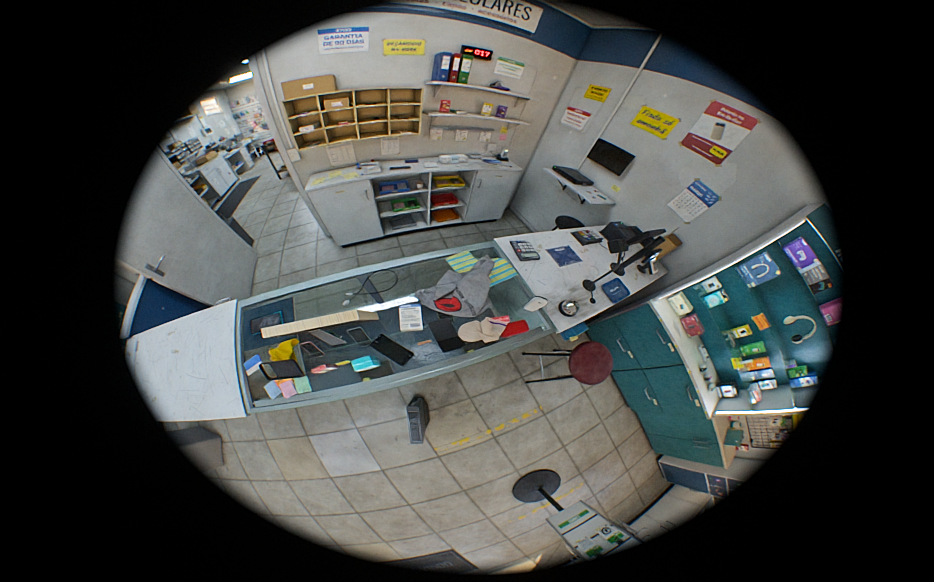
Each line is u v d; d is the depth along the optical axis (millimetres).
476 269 758
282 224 1835
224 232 1009
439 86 776
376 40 342
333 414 995
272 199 2066
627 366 1282
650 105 604
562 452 1072
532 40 497
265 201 2022
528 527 569
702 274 728
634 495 721
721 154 467
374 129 1017
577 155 1361
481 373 1409
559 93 1037
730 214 595
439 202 1877
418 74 686
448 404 1229
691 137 552
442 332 626
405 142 1246
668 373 939
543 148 1629
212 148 1391
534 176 1955
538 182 1950
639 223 1196
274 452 637
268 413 822
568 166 1510
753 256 538
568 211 1785
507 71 782
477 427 1153
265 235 1698
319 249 1745
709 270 695
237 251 1191
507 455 1034
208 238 813
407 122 1061
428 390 1266
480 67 721
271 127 603
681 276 1024
